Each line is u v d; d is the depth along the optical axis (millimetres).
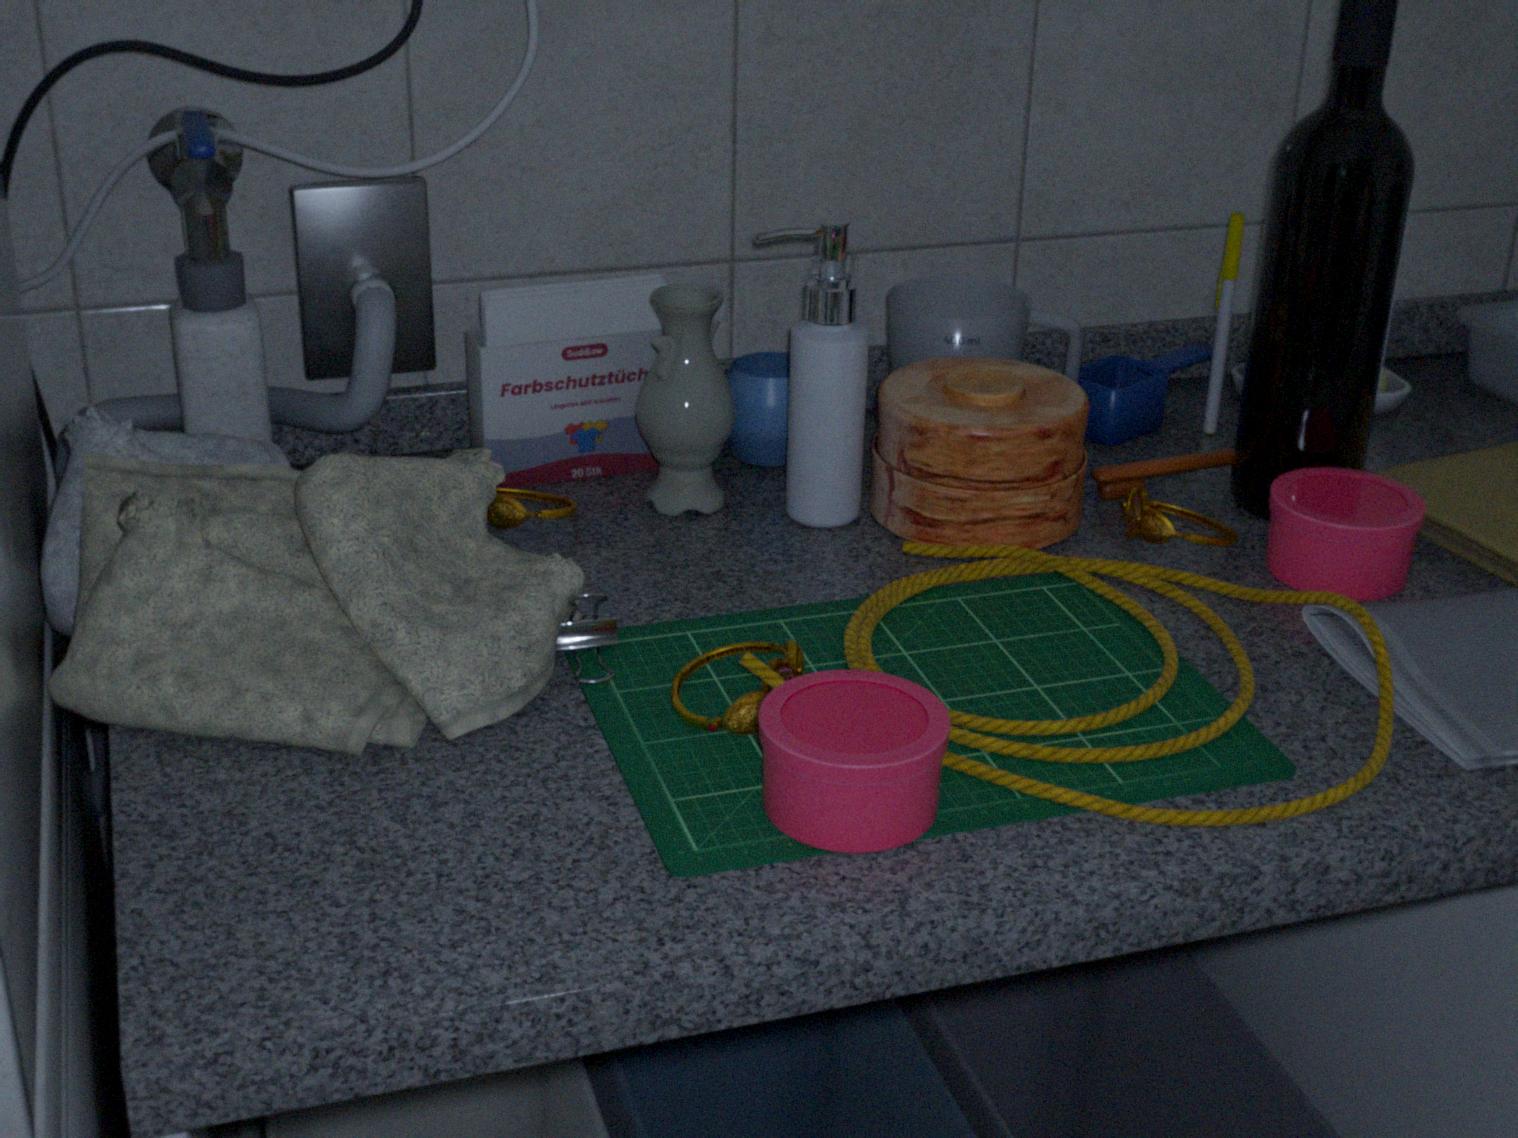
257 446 1056
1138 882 819
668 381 1106
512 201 1194
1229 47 1297
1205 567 1094
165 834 835
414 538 955
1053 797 865
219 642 913
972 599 1046
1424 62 1347
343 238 1152
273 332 1184
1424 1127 1150
